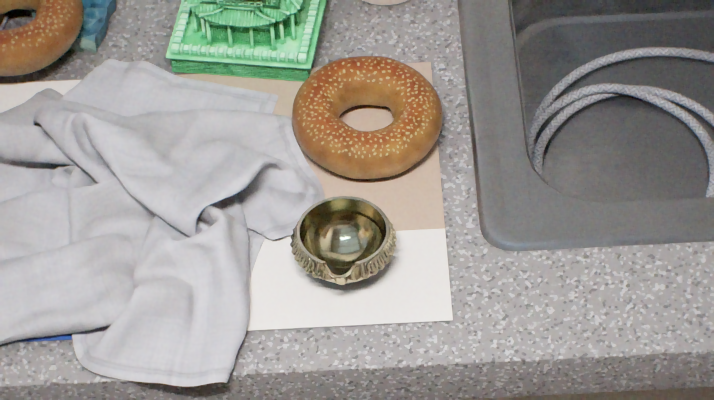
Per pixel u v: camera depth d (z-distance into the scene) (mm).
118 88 1443
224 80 1450
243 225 1338
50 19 1430
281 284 1330
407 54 1462
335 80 1399
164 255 1305
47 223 1359
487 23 1476
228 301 1299
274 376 1290
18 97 1446
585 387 1311
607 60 1682
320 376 1292
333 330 1306
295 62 1434
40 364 1297
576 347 1291
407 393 1309
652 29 1713
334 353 1294
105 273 1329
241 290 1299
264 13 1427
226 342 1290
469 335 1300
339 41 1473
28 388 1290
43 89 1451
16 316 1317
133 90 1438
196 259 1308
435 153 1399
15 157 1382
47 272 1321
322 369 1287
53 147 1380
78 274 1326
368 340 1300
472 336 1299
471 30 1469
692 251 1337
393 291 1323
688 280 1322
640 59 1691
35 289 1321
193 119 1412
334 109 1390
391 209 1368
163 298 1287
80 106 1393
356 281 1314
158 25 1490
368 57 1410
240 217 1349
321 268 1299
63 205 1368
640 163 1618
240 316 1296
